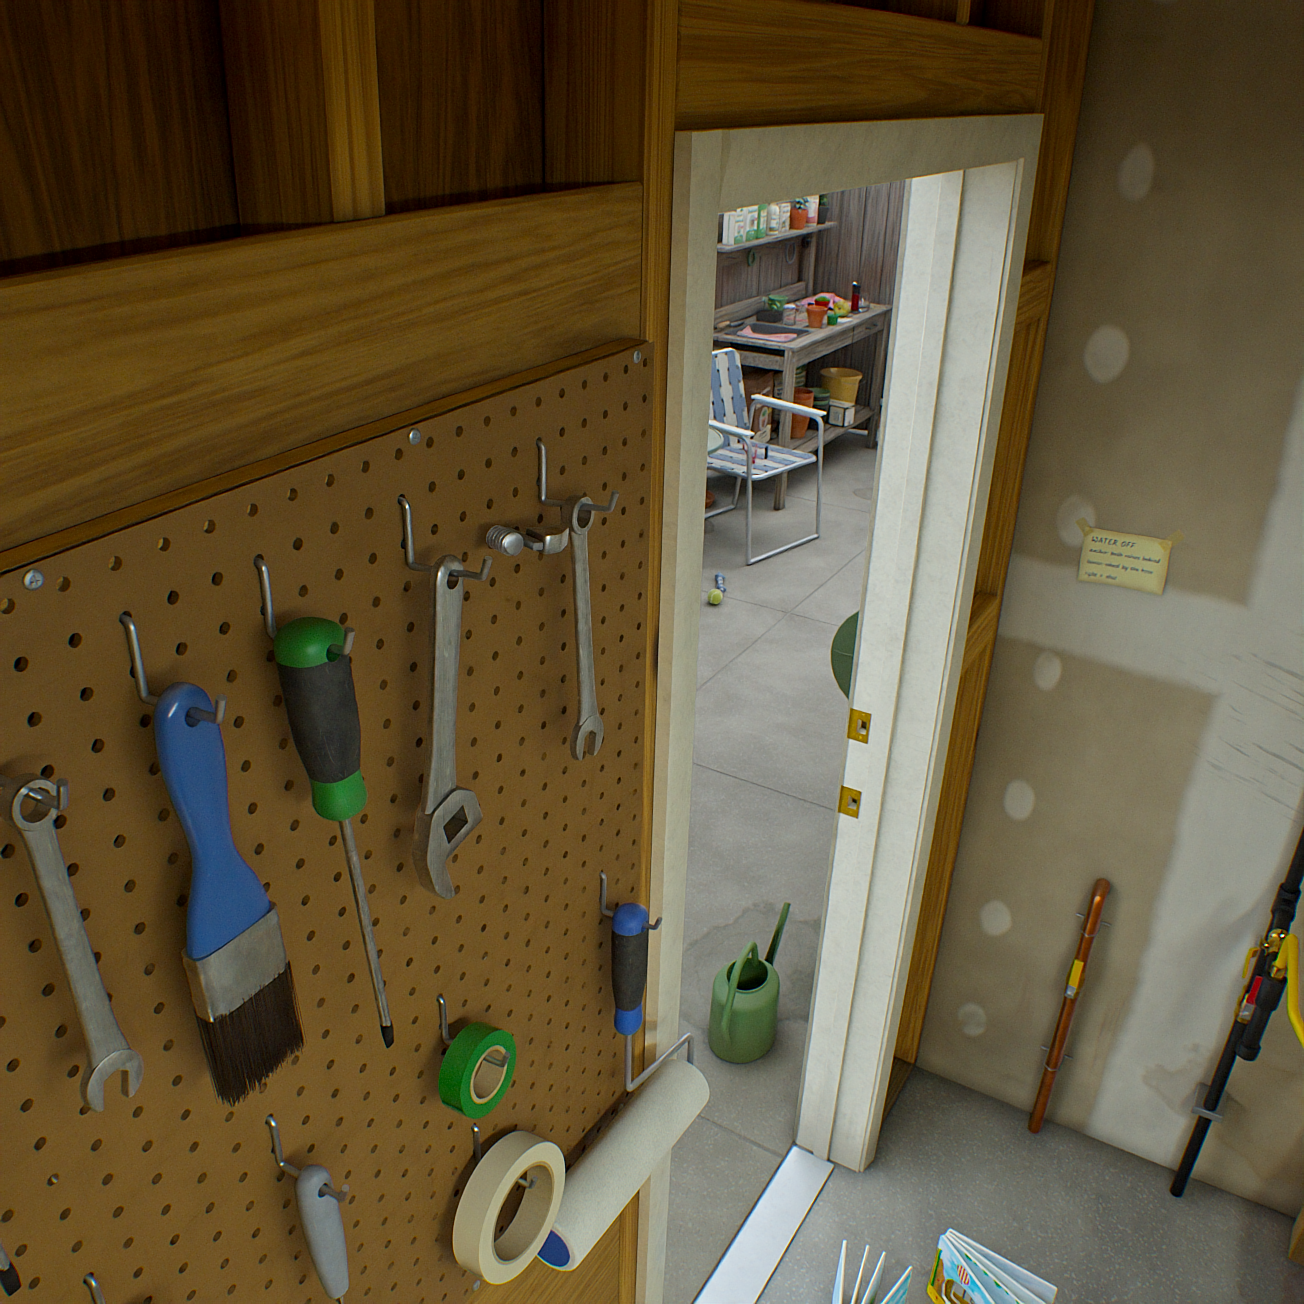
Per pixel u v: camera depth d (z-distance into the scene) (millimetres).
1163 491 1973
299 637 542
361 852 679
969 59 1301
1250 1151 2363
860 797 2113
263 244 535
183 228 598
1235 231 1761
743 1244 2324
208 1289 655
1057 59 1767
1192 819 2167
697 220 839
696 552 989
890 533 1885
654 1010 1180
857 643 2001
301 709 554
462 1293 940
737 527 5920
